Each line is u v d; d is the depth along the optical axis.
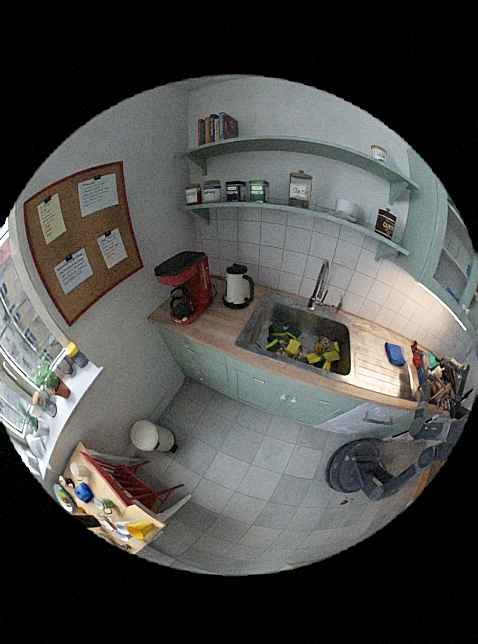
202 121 0.264
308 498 0.617
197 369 1.157
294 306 0.916
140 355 0.904
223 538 0.344
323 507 0.490
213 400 1.377
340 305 0.809
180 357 1.155
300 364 0.639
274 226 0.759
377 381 0.528
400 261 0.445
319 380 0.579
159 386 1.168
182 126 0.333
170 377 1.291
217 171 0.621
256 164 0.525
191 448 1.040
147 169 0.428
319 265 0.792
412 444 0.526
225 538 0.345
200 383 1.502
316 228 0.657
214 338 0.758
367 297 0.740
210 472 0.889
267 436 1.118
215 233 0.946
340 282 0.788
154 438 0.799
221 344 0.732
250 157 0.500
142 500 0.387
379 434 0.740
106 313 0.606
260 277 1.043
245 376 0.860
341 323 0.813
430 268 0.224
